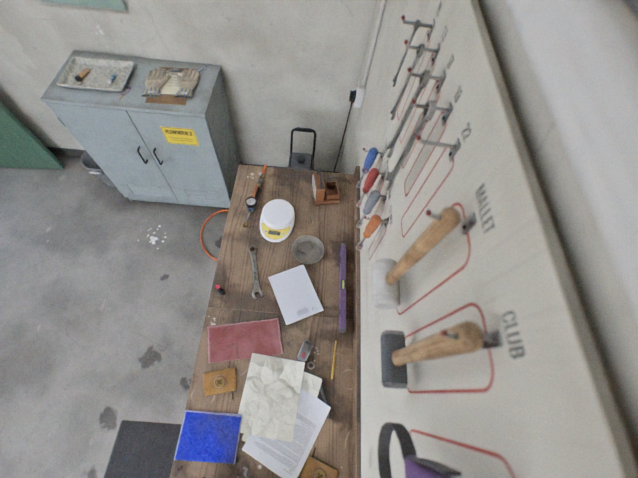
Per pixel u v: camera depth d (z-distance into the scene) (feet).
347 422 3.625
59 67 6.358
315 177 4.703
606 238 0.627
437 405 1.503
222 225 8.101
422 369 1.714
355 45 5.510
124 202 8.268
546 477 0.852
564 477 0.799
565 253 0.970
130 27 5.530
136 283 7.288
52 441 5.852
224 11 5.174
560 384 0.829
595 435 0.728
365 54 5.530
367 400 2.869
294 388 3.750
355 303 4.119
